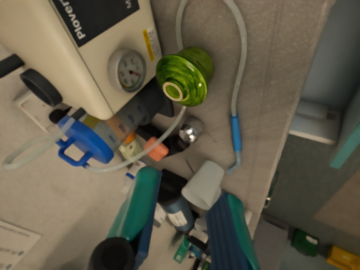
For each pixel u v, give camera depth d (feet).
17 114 1.657
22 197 1.885
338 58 1.171
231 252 0.301
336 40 1.115
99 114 0.924
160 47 1.112
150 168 0.344
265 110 1.100
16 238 1.945
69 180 2.267
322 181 5.611
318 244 8.595
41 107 1.695
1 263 1.894
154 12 1.019
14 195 1.821
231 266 0.294
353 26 1.035
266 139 1.262
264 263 7.786
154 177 0.329
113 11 0.782
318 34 0.727
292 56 0.823
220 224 0.353
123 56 0.827
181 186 2.560
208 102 1.297
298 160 5.508
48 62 0.781
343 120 1.307
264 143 1.299
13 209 1.849
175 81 0.906
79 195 2.450
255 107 1.121
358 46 1.083
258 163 1.496
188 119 1.475
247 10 0.788
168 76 0.924
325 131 1.318
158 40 1.072
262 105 1.086
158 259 5.304
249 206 2.158
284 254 9.530
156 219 3.533
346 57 1.147
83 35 0.712
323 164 5.132
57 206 2.234
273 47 0.837
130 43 0.909
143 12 0.915
